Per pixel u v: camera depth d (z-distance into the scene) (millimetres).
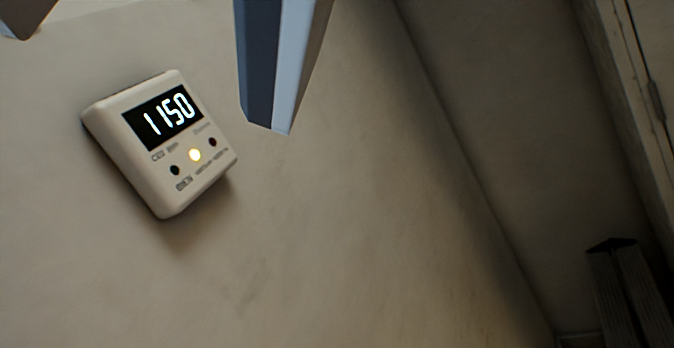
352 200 632
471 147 1294
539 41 1117
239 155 458
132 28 394
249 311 404
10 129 287
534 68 1149
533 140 1235
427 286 761
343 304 532
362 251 610
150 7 421
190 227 377
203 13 483
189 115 379
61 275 284
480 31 1143
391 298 638
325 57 705
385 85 904
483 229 1200
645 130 679
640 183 1019
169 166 346
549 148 1234
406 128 932
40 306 270
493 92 1204
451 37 1168
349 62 782
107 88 354
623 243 1238
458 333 811
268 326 418
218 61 478
